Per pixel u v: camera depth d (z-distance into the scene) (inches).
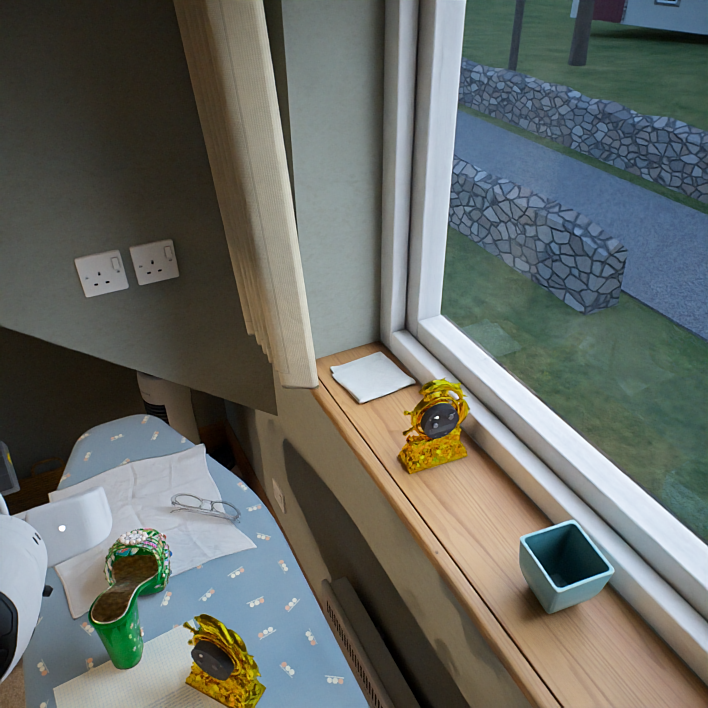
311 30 37.35
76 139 43.62
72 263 48.02
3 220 44.24
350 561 56.03
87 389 85.33
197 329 56.15
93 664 36.99
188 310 54.72
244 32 33.29
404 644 48.43
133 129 44.94
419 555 40.31
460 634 37.80
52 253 46.96
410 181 43.90
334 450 50.96
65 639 38.26
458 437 41.52
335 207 44.54
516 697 33.27
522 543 32.22
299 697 35.35
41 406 83.56
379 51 39.93
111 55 41.90
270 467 77.98
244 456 92.65
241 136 36.43
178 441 52.17
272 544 43.76
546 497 37.41
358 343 52.51
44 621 39.24
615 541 34.13
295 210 43.42
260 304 47.15
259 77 34.69
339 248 46.55
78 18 39.99
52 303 48.96
